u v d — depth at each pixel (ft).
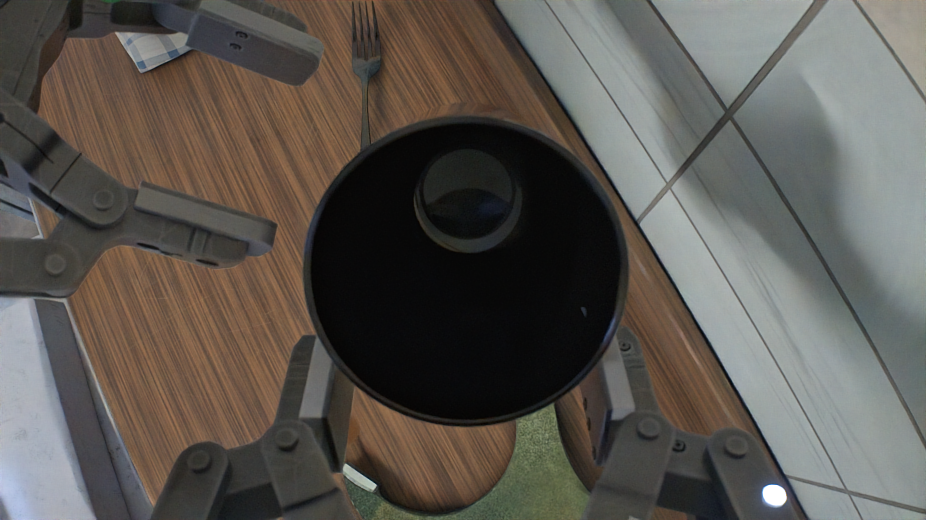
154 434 1.589
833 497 1.151
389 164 0.775
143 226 0.513
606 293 0.519
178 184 1.715
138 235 0.510
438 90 1.741
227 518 0.448
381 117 1.731
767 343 1.126
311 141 1.725
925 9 0.478
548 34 1.364
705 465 0.442
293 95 1.752
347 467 1.520
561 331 0.584
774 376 1.164
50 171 0.463
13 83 0.457
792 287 0.946
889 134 0.599
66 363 3.477
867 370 0.847
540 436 1.522
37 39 0.471
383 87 1.748
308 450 0.444
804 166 0.769
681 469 0.444
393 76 1.753
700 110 0.943
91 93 1.780
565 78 1.412
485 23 1.567
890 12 0.517
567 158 0.454
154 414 1.599
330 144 1.721
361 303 0.602
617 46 1.089
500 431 1.568
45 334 3.377
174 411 1.599
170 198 0.515
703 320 1.378
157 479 1.567
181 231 0.529
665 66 0.972
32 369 3.313
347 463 1.534
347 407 0.551
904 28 0.512
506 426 1.570
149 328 1.642
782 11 0.658
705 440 0.463
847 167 0.690
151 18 0.579
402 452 1.566
